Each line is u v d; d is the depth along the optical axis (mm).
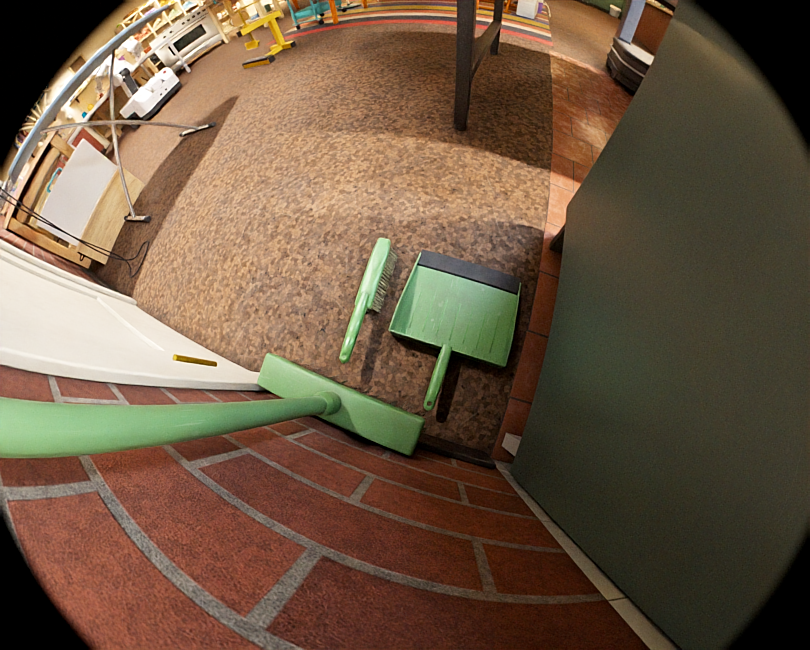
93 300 414
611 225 294
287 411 238
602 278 306
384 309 610
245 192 720
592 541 160
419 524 188
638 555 103
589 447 235
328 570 104
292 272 646
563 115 690
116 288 742
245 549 92
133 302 684
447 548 159
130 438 76
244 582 71
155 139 989
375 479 258
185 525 83
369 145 705
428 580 117
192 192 765
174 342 494
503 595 108
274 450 233
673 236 161
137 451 108
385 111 736
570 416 302
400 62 813
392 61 820
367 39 913
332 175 693
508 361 569
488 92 730
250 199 711
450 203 645
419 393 573
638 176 220
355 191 674
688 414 117
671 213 162
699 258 126
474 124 696
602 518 165
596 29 1007
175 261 707
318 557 112
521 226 620
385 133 711
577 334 352
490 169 657
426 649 63
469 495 284
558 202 624
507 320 580
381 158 690
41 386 60
